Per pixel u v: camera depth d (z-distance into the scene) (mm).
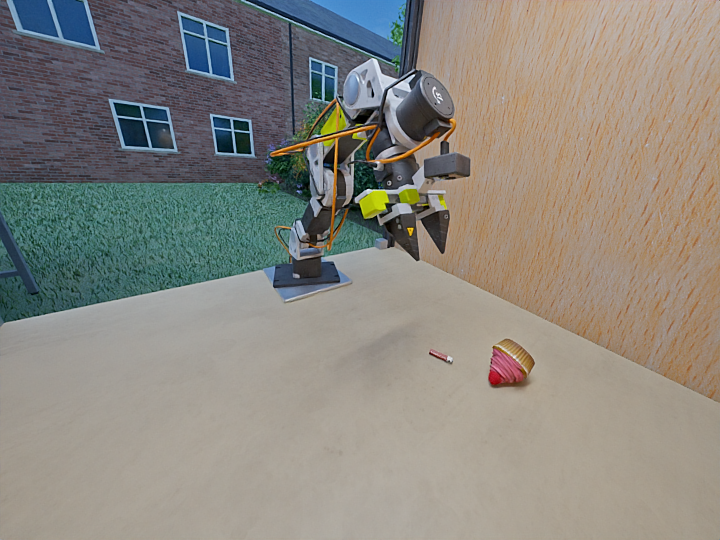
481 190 668
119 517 229
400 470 281
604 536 242
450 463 291
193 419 315
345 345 459
